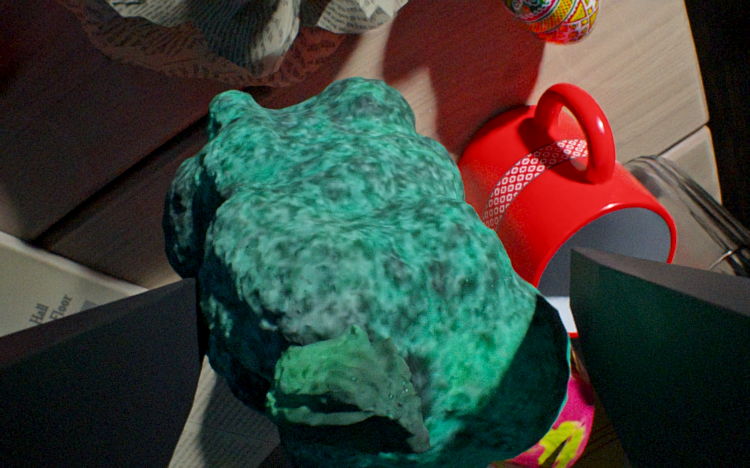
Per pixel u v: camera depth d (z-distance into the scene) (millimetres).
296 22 225
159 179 319
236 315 92
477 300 93
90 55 273
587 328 90
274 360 89
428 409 90
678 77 372
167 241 125
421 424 77
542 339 96
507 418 95
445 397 91
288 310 85
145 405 80
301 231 92
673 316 64
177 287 93
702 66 1410
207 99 302
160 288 93
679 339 63
